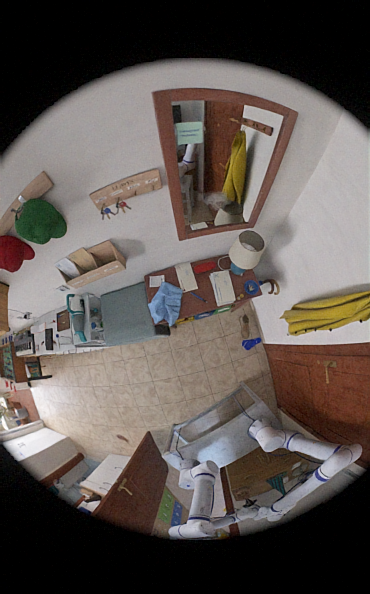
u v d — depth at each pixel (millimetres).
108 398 1471
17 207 159
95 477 507
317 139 187
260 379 1534
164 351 1659
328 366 587
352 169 169
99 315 1201
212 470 546
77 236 476
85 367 1580
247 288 958
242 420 873
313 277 686
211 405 1467
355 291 404
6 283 380
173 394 1514
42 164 122
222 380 1553
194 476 504
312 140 203
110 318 1030
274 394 1463
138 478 581
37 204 201
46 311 956
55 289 740
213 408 1340
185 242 810
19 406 1026
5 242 190
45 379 1411
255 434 745
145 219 558
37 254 414
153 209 520
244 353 1632
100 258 674
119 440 1270
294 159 327
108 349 1660
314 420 672
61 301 923
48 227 282
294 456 612
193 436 1337
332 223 429
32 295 646
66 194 278
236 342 1671
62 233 404
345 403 407
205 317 1759
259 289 962
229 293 947
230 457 755
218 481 1019
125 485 398
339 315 422
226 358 1624
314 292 705
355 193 228
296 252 775
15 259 263
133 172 330
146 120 168
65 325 945
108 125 139
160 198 476
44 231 275
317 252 599
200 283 980
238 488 471
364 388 298
